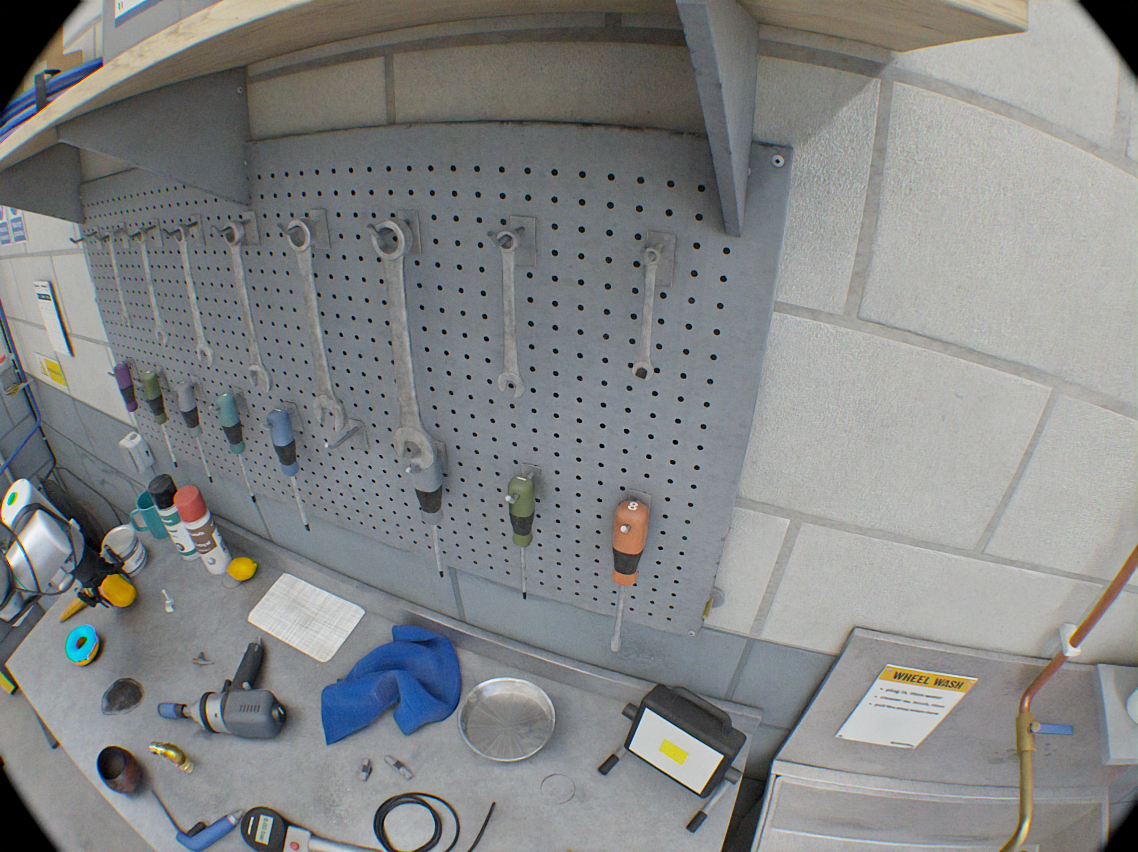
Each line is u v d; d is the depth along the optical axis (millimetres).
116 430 1184
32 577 642
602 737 860
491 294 572
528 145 471
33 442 1605
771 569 673
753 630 744
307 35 336
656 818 745
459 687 924
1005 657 600
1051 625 560
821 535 619
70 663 827
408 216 548
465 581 900
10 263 1048
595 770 813
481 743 834
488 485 726
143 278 769
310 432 803
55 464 1613
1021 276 390
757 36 354
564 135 456
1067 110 290
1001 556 542
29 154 507
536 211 506
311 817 705
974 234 391
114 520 1624
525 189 497
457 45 451
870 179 406
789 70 379
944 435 500
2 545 1354
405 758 813
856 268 454
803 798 872
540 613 878
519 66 449
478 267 559
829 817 896
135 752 719
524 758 812
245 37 247
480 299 579
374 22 339
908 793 793
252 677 867
